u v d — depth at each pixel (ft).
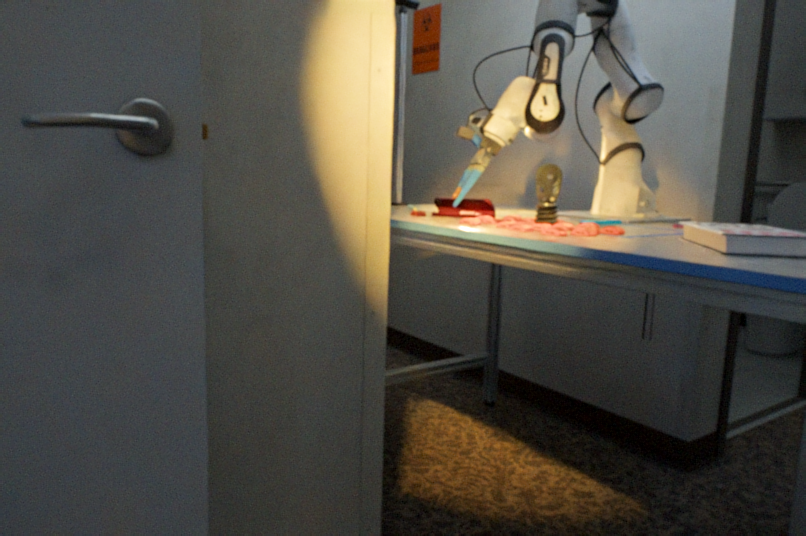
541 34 5.297
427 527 5.509
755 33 6.292
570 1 5.320
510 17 8.359
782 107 11.952
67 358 2.444
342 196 3.814
